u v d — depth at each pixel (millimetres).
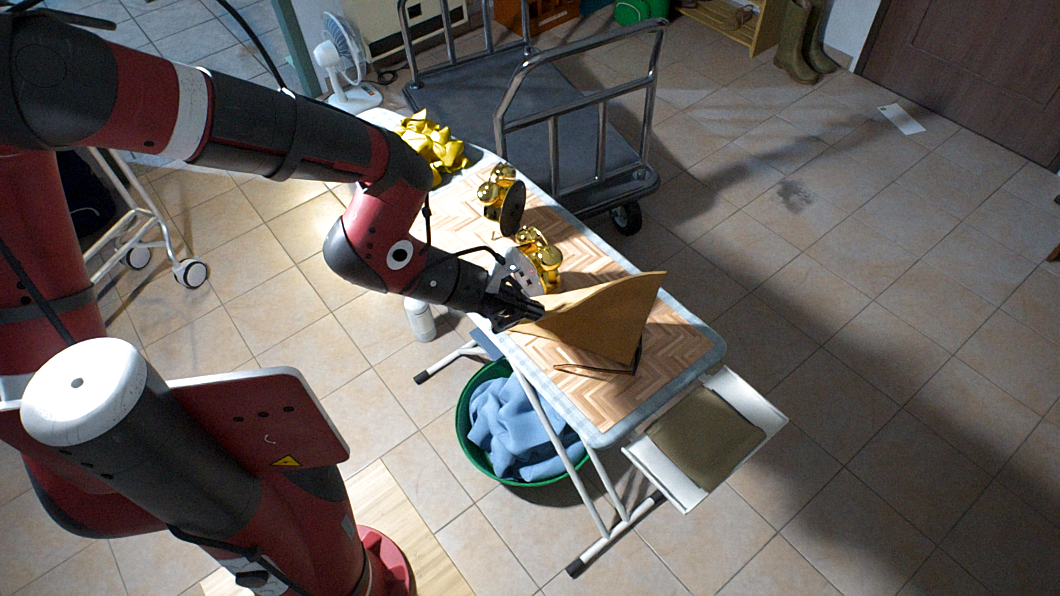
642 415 1055
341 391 2107
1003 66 2544
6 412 461
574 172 2289
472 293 906
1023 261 2312
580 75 3181
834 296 2254
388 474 1007
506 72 2711
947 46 2679
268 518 597
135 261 2449
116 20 3813
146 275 2475
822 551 1719
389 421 2029
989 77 2609
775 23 3146
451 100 2602
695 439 1038
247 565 605
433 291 878
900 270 2313
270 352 2218
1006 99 2600
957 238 2397
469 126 2487
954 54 2674
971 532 1727
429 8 3087
